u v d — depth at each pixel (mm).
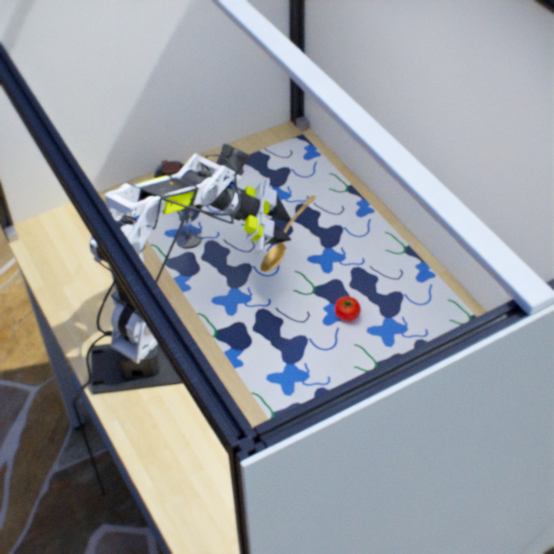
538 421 1194
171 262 2187
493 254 1026
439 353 953
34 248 2228
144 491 1772
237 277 2151
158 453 1831
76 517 2683
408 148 2097
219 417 904
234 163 1912
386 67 2042
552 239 1746
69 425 2909
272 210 2008
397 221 2271
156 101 2267
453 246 2089
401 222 2267
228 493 1767
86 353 1921
